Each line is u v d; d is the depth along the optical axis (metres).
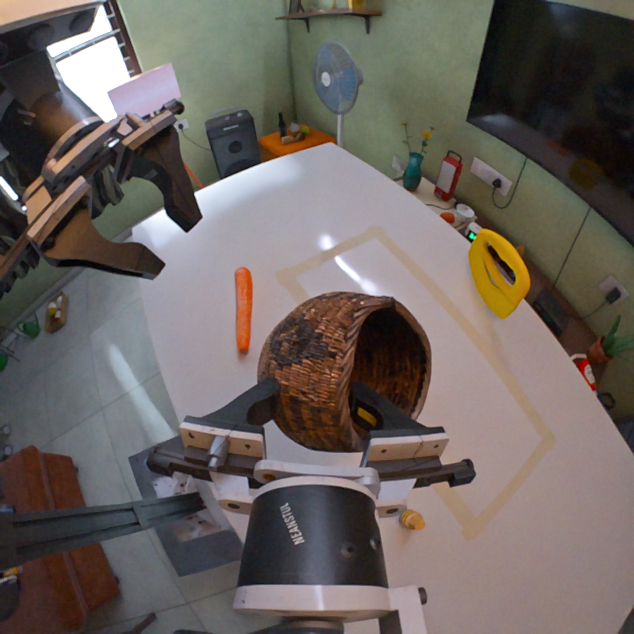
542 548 0.251
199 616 0.636
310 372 0.178
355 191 0.764
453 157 1.073
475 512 0.327
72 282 1.765
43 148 0.075
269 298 0.586
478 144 0.901
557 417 0.386
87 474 0.994
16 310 1.496
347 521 0.072
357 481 0.097
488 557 0.272
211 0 0.878
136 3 0.683
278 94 1.753
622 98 0.280
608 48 0.235
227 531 0.569
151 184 1.765
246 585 0.052
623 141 0.340
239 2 0.964
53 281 1.661
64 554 0.524
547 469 0.336
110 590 0.578
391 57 0.927
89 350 1.415
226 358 0.521
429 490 0.366
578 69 0.333
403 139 1.278
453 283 0.579
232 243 0.680
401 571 0.289
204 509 0.581
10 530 0.114
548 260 0.877
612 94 0.297
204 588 0.727
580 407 0.383
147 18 0.789
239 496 0.097
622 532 0.208
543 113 0.520
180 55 1.104
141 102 0.949
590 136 0.423
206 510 0.587
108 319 1.532
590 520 0.248
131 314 1.538
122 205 1.720
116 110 0.954
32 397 1.222
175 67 1.157
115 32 0.807
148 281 0.639
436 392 0.459
